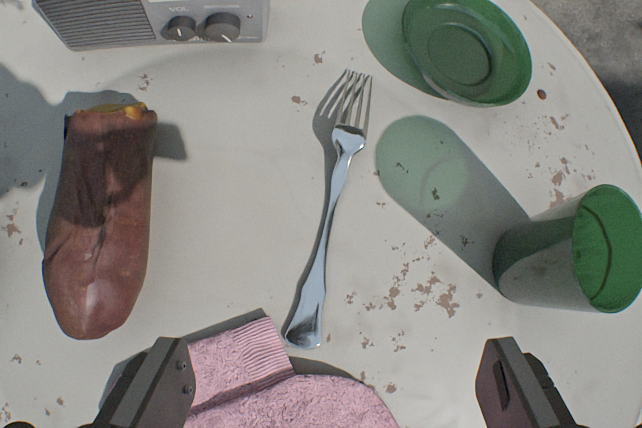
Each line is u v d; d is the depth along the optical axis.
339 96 0.285
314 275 0.250
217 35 0.253
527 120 0.302
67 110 0.259
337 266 0.257
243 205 0.259
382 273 0.260
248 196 0.261
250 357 0.229
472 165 0.286
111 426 0.069
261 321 0.237
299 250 0.257
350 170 0.273
